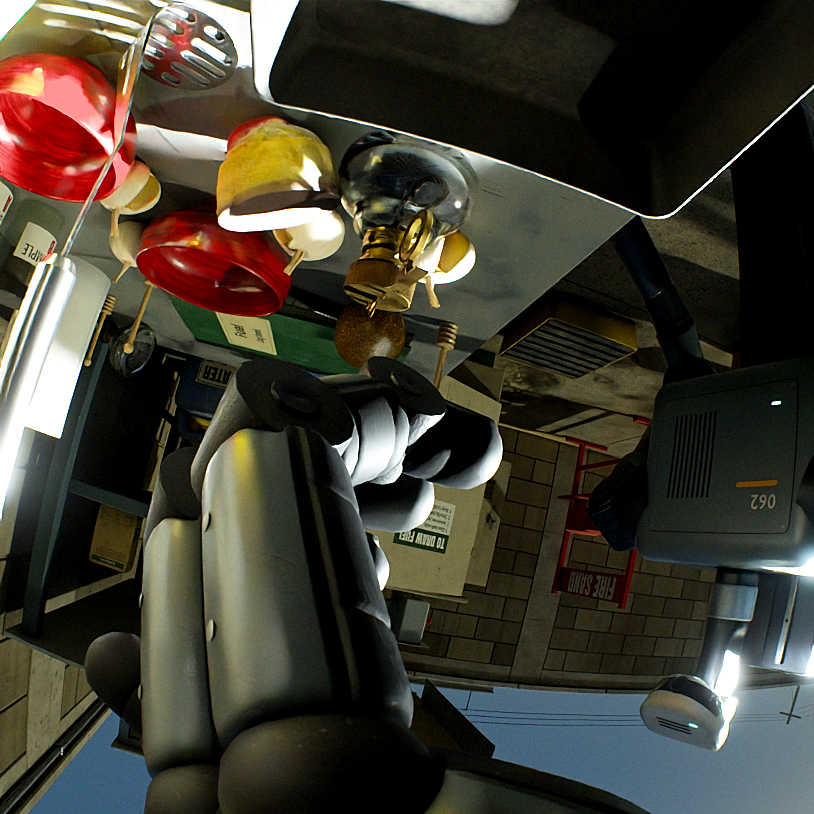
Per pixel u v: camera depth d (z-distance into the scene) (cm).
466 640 443.7
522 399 399.0
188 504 7.7
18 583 100.5
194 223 42.4
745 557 53.0
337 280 57.1
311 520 5.4
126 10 23.9
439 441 9.4
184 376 116.9
